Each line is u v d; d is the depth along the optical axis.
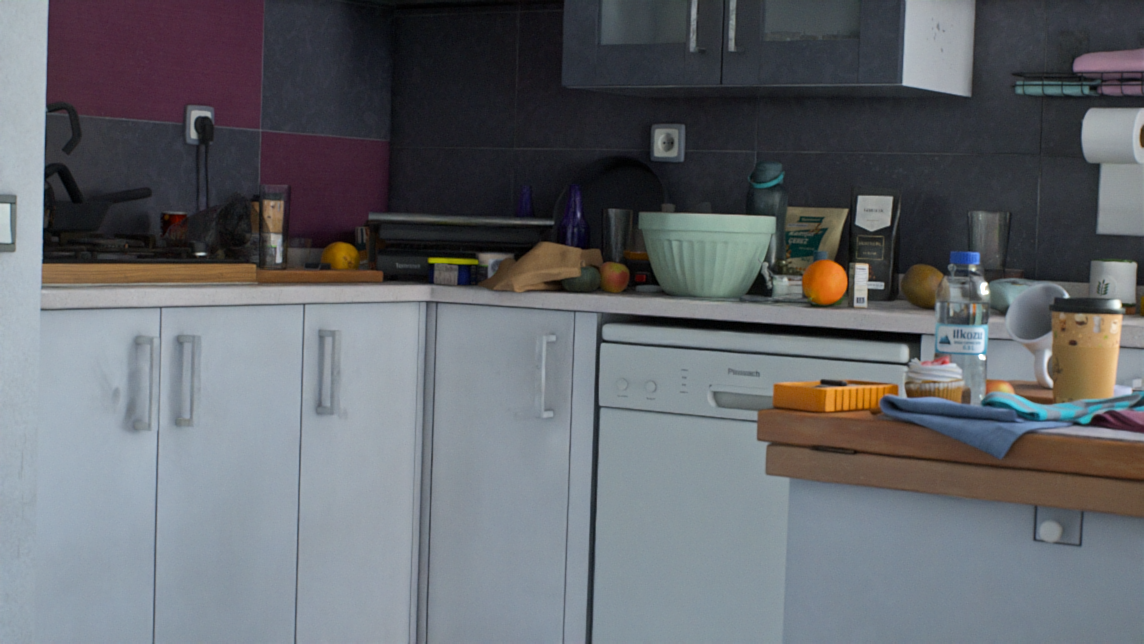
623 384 3.611
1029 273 3.812
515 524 3.768
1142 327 3.093
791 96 4.054
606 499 3.648
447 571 3.861
